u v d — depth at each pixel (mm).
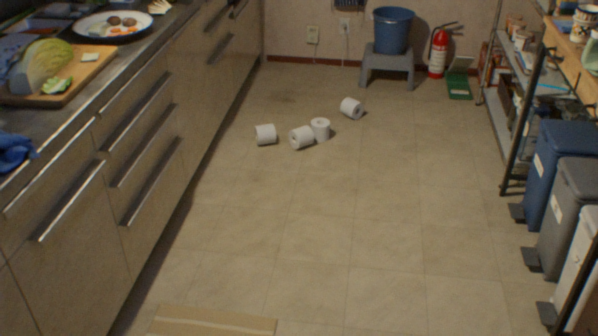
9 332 1191
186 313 1863
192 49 2266
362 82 3395
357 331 1815
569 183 1804
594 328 1444
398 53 3317
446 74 3536
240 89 3377
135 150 1784
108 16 1927
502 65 3312
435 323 1847
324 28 3568
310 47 3662
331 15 3508
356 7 3454
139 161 1747
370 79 3524
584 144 1999
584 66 1548
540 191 2133
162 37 1857
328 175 2592
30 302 1263
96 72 1550
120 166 1683
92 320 1580
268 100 3253
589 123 2136
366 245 2177
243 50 3176
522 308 1905
